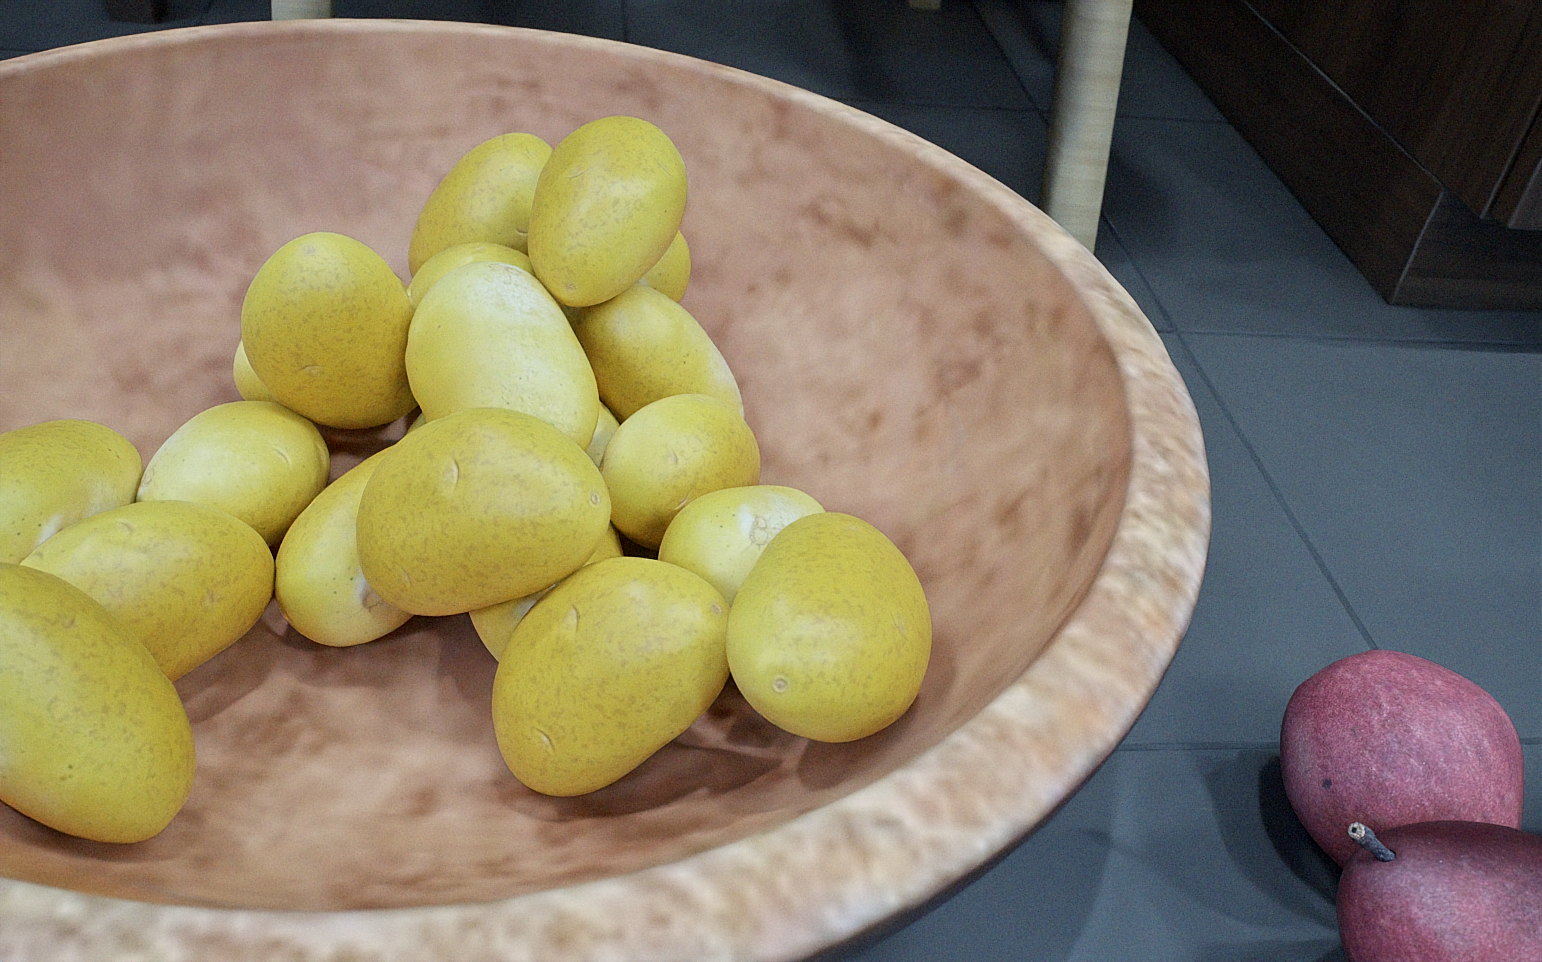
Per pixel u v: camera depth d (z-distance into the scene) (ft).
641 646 1.257
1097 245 2.755
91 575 1.303
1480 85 2.428
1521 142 2.331
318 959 0.859
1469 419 2.389
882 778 1.015
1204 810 1.628
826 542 1.286
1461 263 2.641
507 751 1.339
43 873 1.115
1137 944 1.471
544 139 2.121
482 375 1.514
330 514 1.465
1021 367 1.696
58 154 1.836
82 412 1.754
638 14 3.488
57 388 1.751
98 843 1.218
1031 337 1.698
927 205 1.891
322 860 1.277
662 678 1.259
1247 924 1.507
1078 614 1.176
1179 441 1.413
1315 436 2.292
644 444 1.527
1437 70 2.549
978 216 1.820
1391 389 2.439
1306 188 2.995
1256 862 1.576
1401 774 1.433
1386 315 2.656
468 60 2.087
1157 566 1.246
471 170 1.863
